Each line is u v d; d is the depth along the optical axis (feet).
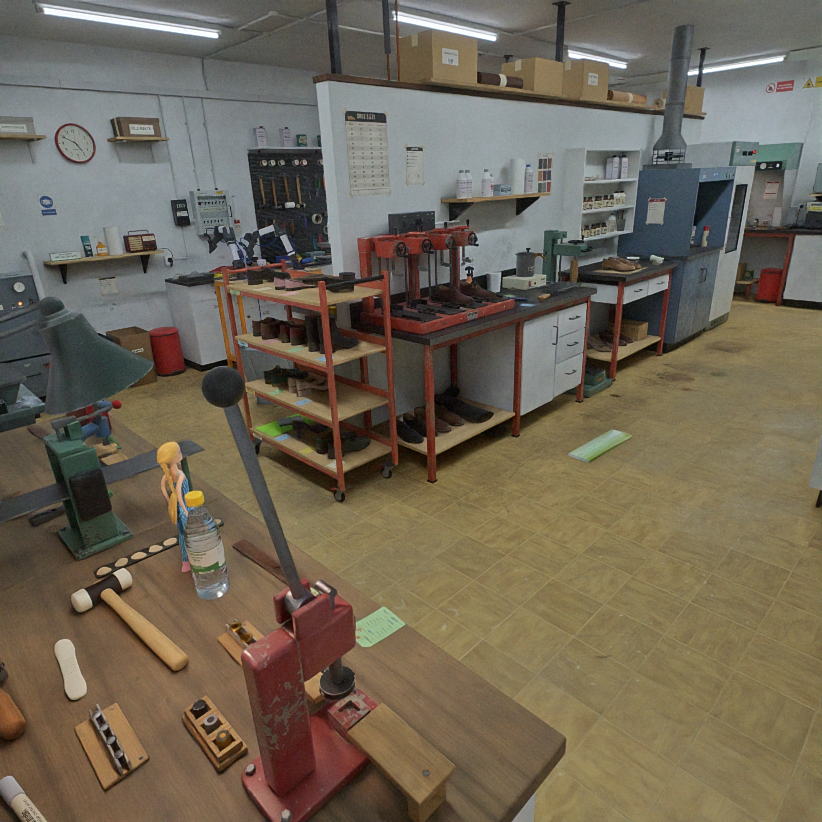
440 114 11.204
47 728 2.733
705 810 4.999
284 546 2.053
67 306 16.080
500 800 2.327
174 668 3.000
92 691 2.927
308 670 2.230
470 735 2.605
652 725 5.788
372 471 11.168
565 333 12.751
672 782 5.240
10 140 14.302
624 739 5.657
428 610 7.478
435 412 11.874
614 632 6.983
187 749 2.599
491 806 2.306
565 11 13.900
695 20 15.279
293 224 20.302
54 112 14.796
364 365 11.104
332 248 10.499
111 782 2.449
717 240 18.162
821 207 21.454
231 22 13.567
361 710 2.582
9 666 3.107
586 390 14.263
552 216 14.767
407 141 10.783
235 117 18.122
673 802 5.073
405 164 10.884
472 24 14.500
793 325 20.047
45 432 6.170
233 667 3.035
